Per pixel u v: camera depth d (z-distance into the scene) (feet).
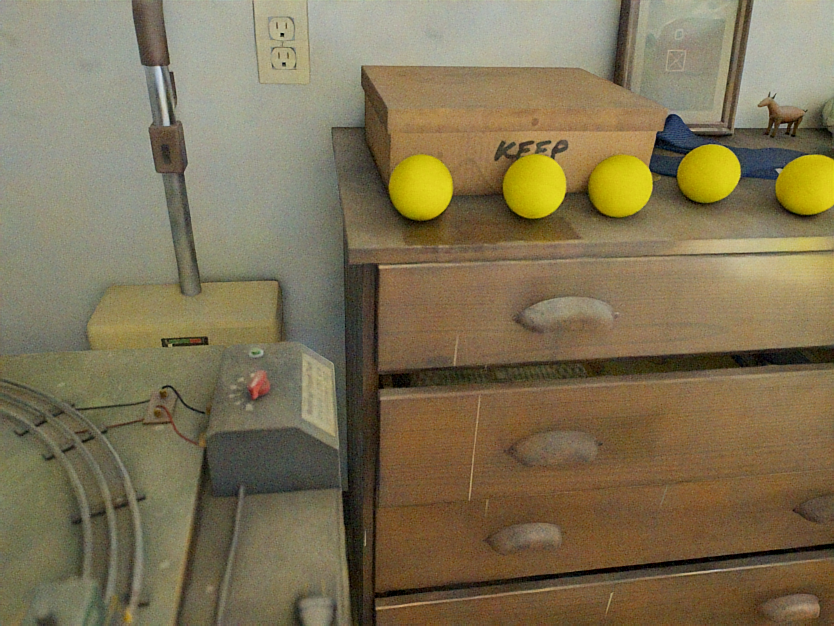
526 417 2.265
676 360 3.077
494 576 2.864
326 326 3.756
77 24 2.782
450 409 2.193
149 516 1.712
